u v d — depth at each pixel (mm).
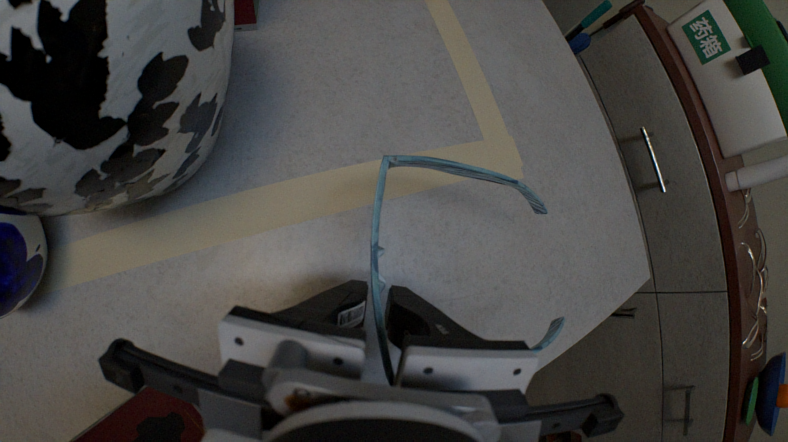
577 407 76
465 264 253
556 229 294
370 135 249
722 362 306
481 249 260
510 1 363
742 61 248
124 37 56
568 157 323
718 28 269
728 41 262
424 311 121
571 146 330
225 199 202
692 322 374
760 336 318
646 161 439
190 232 189
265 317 75
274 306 199
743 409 262
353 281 143
